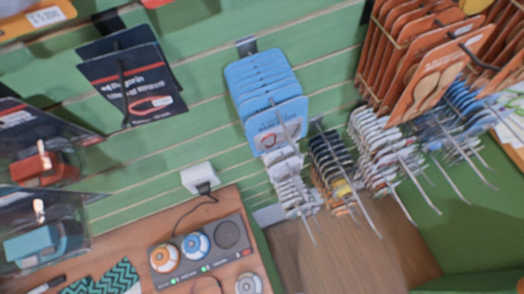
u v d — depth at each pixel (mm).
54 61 349
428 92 433
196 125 561
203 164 691
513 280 878
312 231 1638
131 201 737
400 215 1629
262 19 405
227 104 540
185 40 390
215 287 752
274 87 400
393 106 524
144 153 579
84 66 311
